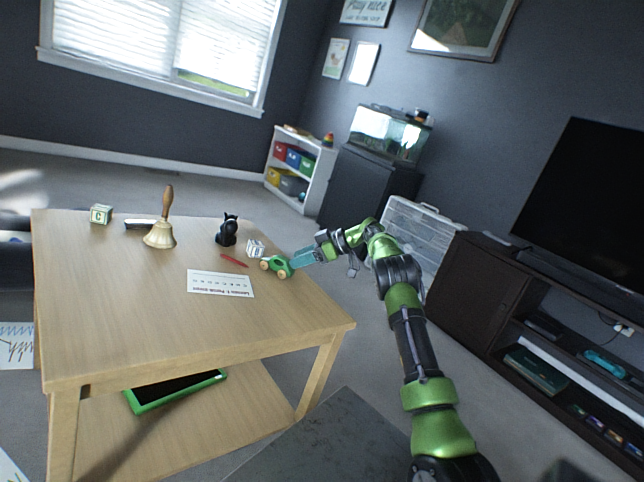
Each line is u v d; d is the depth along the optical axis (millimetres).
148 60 2863
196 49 3007
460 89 2447
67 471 613
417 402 478
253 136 3639
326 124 3494
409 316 556
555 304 2014
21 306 1284
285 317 827
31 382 1037
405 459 739
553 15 2027
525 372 1748
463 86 2431
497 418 1528
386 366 1619
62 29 2486
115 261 821
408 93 2769
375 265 614
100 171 2724
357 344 1705
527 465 1336
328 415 781
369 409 834
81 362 551
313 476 644
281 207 3301
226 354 687
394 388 1500
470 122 2393
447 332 2068
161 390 961
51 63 2510
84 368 543
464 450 447
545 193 1831
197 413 949
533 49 2104
